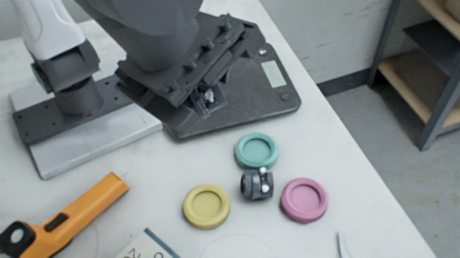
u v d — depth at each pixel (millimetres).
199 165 677
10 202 649
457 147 1768
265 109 718
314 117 728
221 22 335
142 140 709
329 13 1580
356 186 648
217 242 601
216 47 330
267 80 757
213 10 904
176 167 676
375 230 606
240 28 338
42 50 571
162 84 328
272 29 864
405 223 611
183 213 629
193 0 250
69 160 668
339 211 624
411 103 1729
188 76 327
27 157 696
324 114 731
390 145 1782
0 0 1137
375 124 1848
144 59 333
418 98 1743
